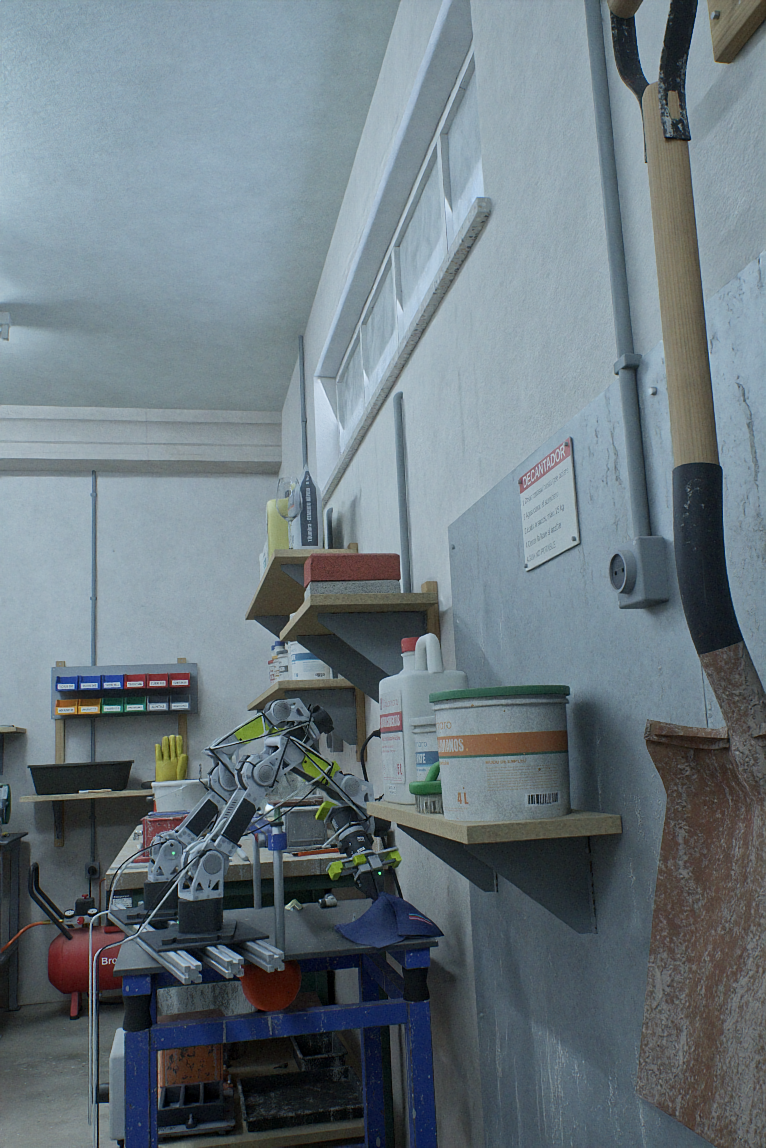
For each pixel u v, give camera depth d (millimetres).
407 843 2399
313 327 3934
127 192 3103
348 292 3243
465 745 1253
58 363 4399
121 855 2826
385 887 2666
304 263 3609
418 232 2664
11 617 4983
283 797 3987
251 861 2496
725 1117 735
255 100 2697
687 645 1053
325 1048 3031
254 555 5294
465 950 1916
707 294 1015
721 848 846
